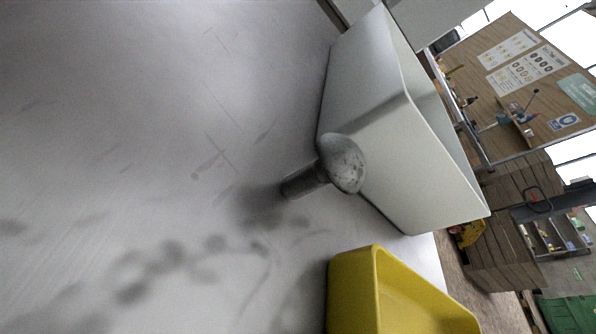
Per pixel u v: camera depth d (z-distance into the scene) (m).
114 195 0.081
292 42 0.234
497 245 3.479
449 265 3.207
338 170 0.108
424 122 0.151
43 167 0.071
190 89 0.122
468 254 3.661
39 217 0.067
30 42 0.082
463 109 5.123
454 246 3.748
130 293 0.074
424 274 0.237
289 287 0.117
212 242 0.099
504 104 2.564
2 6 0.080
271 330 0.102
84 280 0.068
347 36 0.281
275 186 0.138
